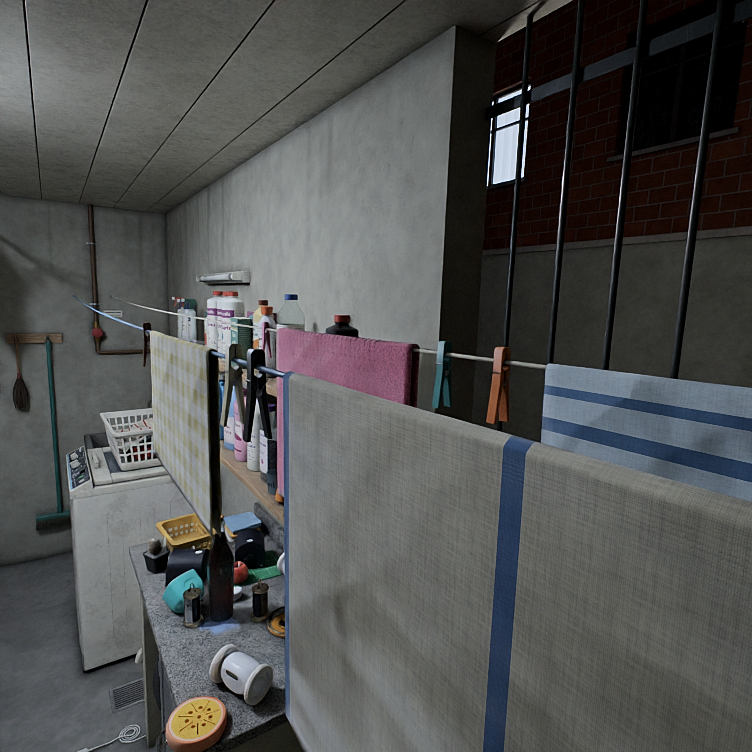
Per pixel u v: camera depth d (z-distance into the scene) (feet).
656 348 11.078
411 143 3.674
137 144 6.064
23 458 10.462
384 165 3.979
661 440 1.088
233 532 6.263
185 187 8.421
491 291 15.119
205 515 1.689
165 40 3.547
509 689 0.551
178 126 5.361
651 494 0.405
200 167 7.066
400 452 0.701
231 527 6.317
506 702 0.556
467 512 0.592
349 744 0.888
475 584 0.587
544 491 0.495
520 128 3.188
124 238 10.921
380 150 4.014
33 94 4.616
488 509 0.562
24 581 10.017
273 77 4.086
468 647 0.604
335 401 0.854
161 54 3.757
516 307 14.342
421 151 3.583
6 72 4.162
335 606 0.899
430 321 3.608
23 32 3.502
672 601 0.396
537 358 13.823
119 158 6.729
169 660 4.254
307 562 0.987
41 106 4.910
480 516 0.574
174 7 3.134
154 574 5.546
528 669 0.526
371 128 4.105
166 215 11.212
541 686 0.513
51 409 10.439
